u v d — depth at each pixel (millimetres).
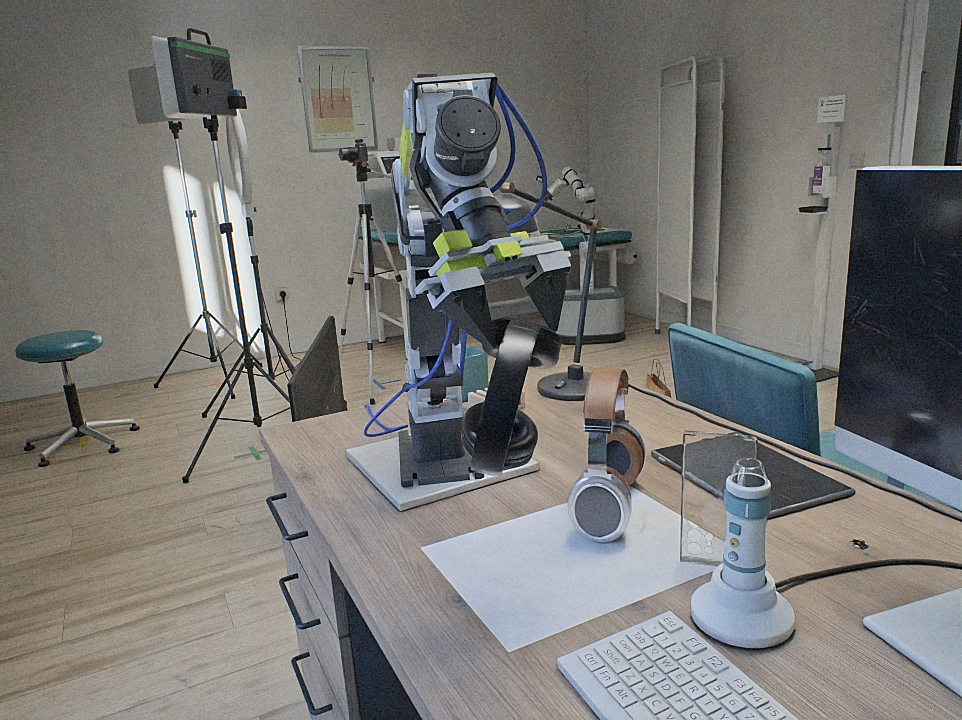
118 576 2290
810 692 655
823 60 3680
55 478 3063
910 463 772
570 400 1446
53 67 3907
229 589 2186
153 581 2251
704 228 4324
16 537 2576
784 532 923
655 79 4791
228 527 2563
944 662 667
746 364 1417
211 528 2562
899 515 948
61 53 3910
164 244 4357
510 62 5120
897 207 742
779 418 1355
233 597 2144
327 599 1099
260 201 4555
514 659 719
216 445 3328
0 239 3973
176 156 4279
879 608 765
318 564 1116
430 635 762
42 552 2463
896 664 684
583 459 1172
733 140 4294
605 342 4679
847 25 3533
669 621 729
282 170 4574
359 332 5051
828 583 813
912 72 3358
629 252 5146
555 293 778
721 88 4019
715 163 4159
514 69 5146
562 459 1177
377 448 1227
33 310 4121
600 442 887
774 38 3917
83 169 4078
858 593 792
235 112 2950
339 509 1050
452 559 903
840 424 859
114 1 3966
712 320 4395
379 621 790
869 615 755
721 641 723
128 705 1732
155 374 4495
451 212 744
